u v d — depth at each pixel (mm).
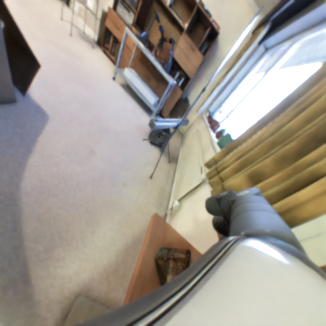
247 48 1497
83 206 688
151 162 1432
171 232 184
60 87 1054
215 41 1890
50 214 560
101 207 758
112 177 941
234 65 1622
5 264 376
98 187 816
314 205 200
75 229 601
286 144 304
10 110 657
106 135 1149
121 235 749
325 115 245
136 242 791
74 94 1137
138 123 1740
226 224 107
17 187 518
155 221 175
